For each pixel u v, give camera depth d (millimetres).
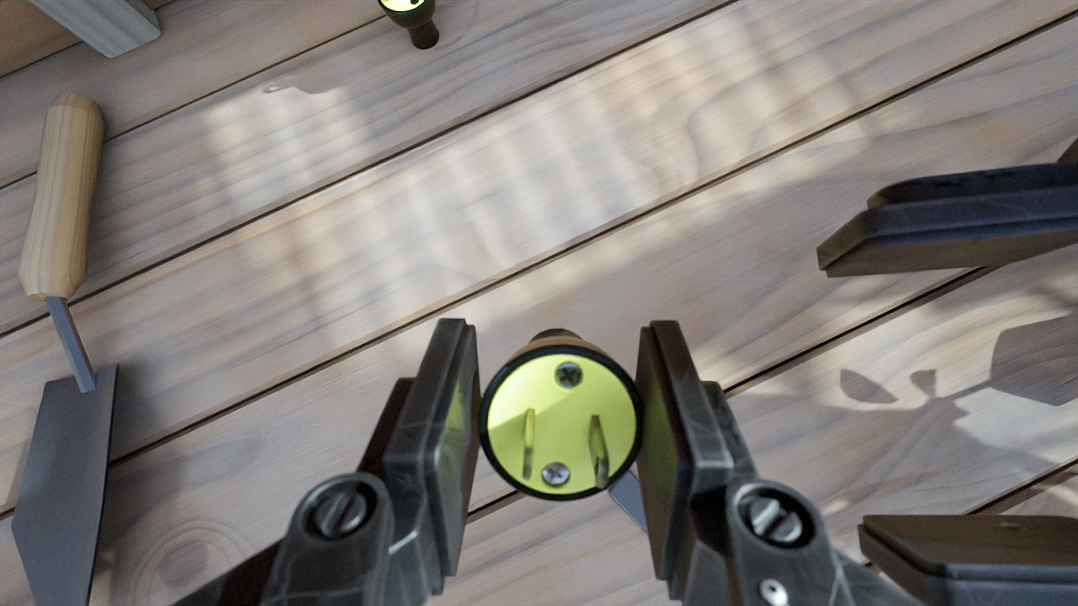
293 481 278
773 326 278
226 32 340
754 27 315
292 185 314
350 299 297
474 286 294
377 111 320
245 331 297
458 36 327
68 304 313
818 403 268
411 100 320
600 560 260
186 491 280
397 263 299
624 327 283
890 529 96
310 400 286
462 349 95
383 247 302
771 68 309
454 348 93
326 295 298
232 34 339
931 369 268
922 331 272
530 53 322
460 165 309
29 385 299
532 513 267
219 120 326
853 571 64
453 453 84
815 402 269
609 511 264
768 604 55
